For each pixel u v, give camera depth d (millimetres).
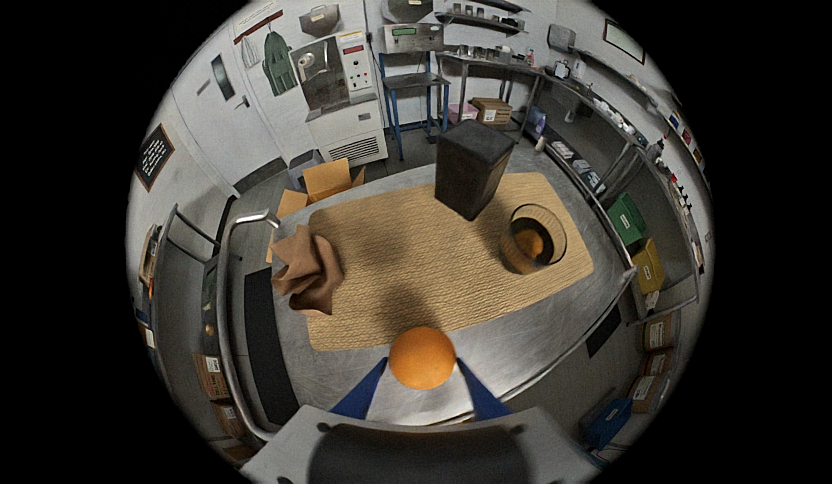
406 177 358
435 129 1821
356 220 313
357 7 471
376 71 1124
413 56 854
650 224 736
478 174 214
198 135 602
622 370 583
